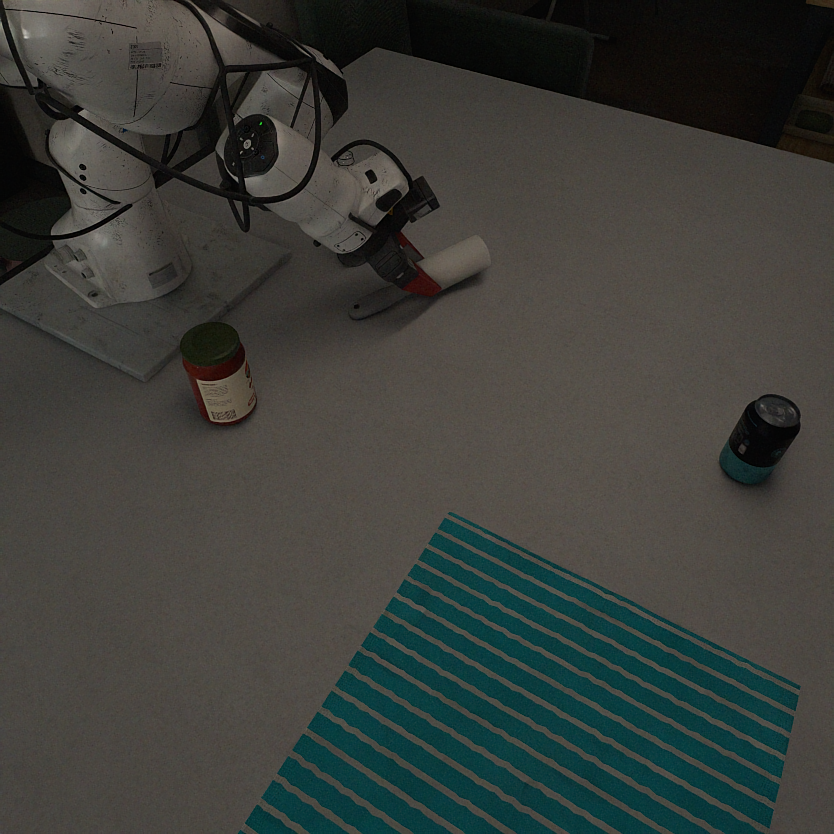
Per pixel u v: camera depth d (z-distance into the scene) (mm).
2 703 630
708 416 861
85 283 989
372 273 1045
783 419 725
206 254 1050
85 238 921
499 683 643
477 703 631
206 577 713
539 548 738
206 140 2057
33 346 938
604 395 883
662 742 610
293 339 949
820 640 672
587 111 1393
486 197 1184
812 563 727
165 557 728
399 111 1389
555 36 2217
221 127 2069
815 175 1237
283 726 618
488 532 749
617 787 586
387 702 631
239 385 800
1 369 909
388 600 698
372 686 640
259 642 668
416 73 1506
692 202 1177
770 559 730
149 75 537
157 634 673
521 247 1090
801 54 2176
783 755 603
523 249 1087
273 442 831
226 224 1128
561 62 2247
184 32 565
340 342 946
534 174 1234
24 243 1892
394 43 2317
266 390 886
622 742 609
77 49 484
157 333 934
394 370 911
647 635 674
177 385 891
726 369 915
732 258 1074
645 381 900
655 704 631
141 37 515
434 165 1252
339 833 563
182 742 609
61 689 638
